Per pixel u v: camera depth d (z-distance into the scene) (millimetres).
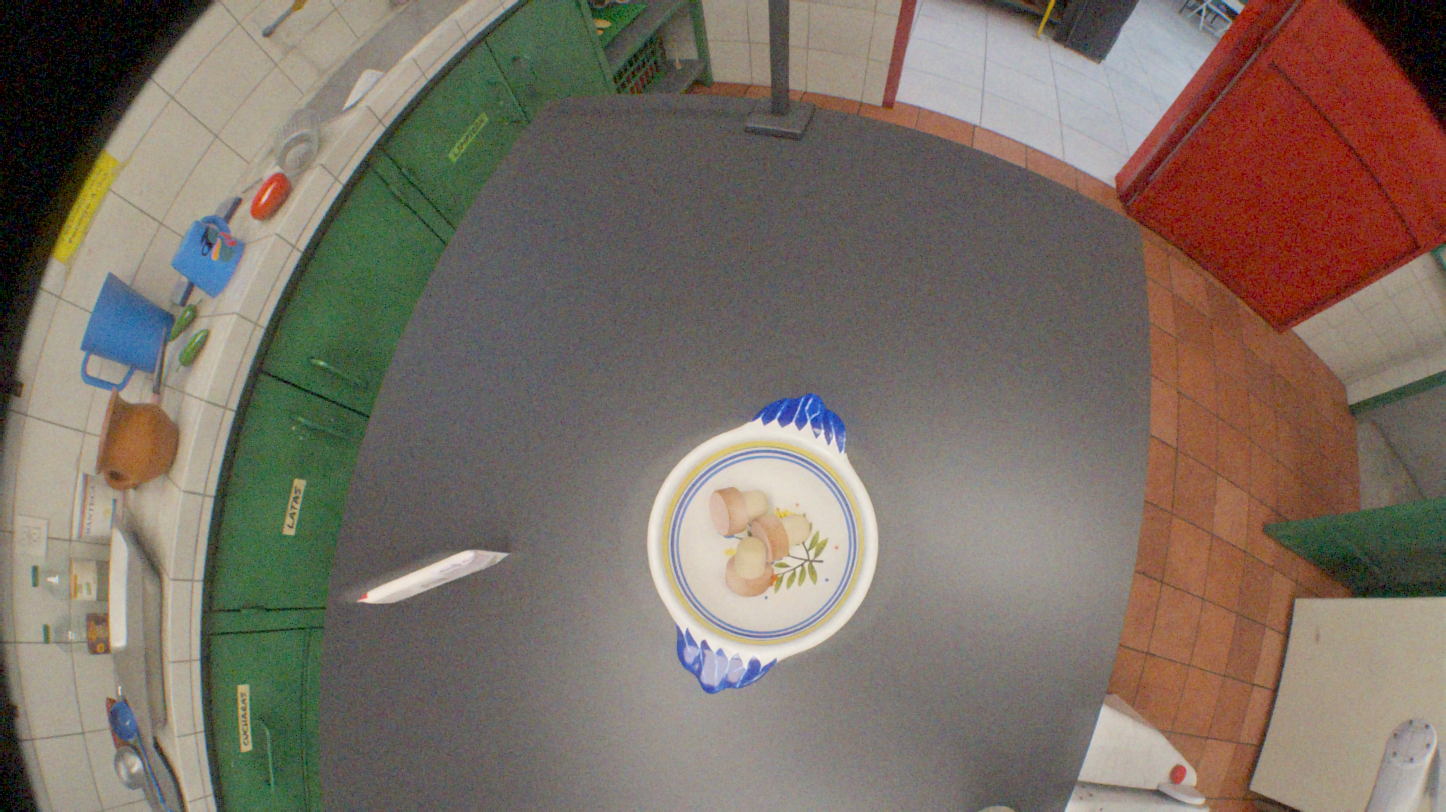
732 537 337
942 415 355
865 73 1079
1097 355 357
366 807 338
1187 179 876
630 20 730
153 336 229
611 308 364
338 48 296
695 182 372
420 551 353
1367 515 631
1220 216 913
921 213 367
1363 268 545
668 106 381
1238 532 1110
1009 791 336
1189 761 1068
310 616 546
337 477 559
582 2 502
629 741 342
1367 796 481
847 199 368
